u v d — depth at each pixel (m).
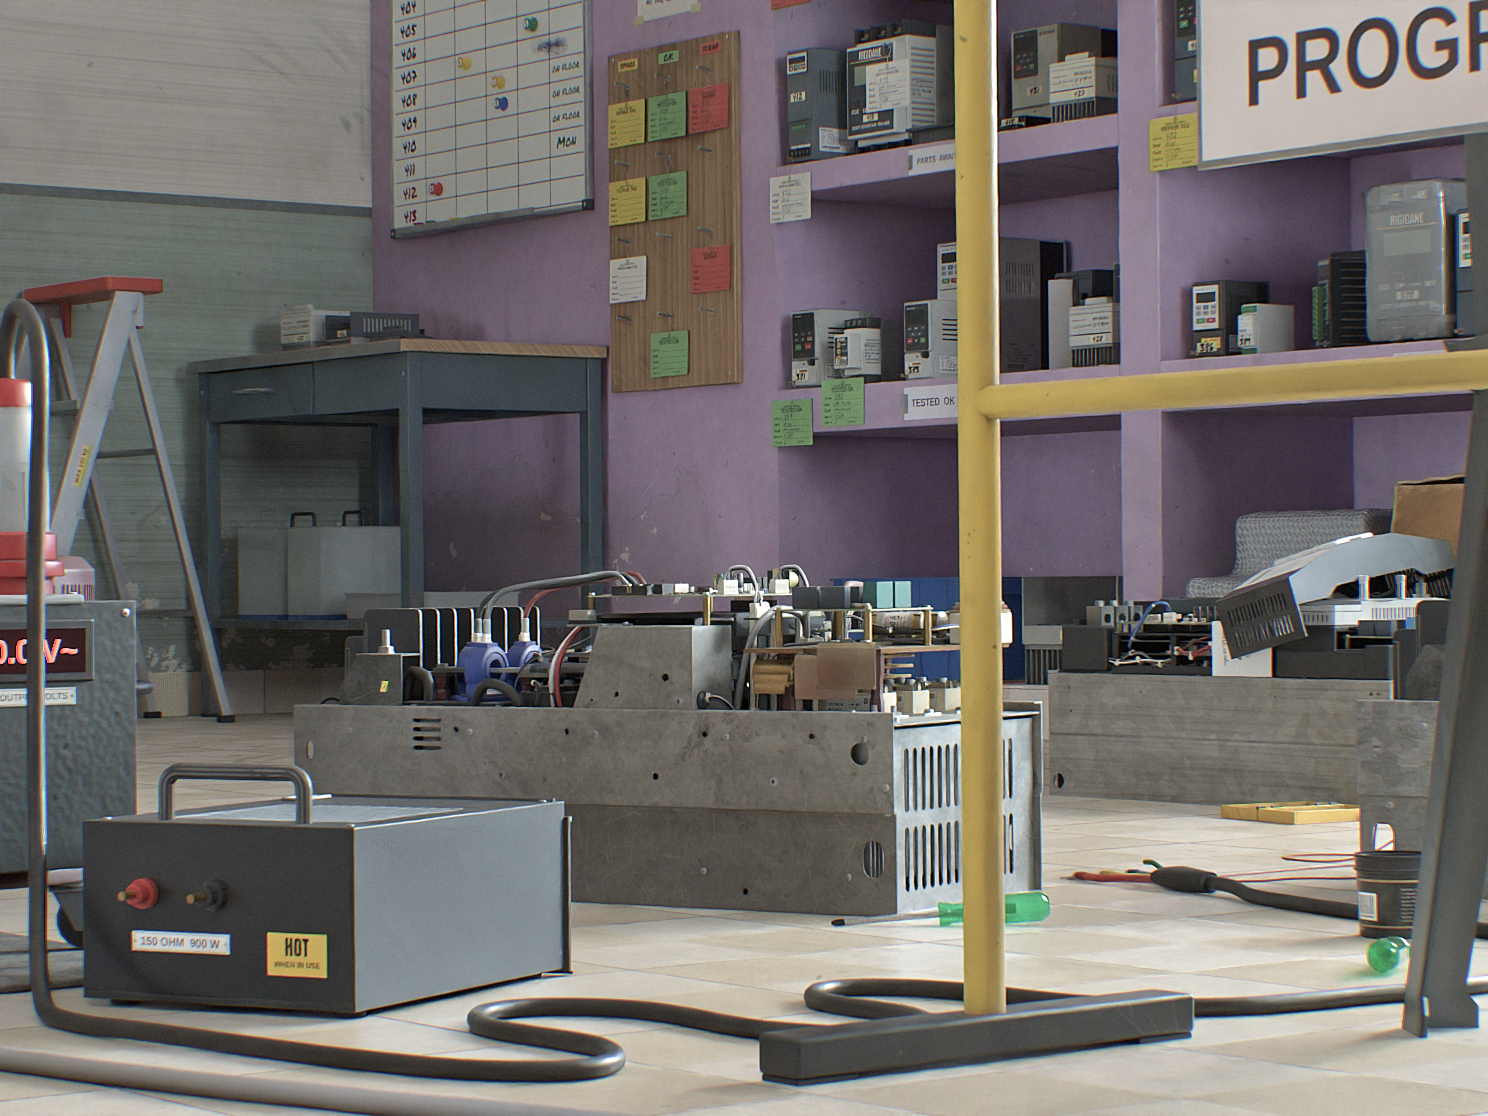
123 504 7.862
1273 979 2.658
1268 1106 2.032
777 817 3.219
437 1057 2.175
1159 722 4.695
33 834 2.569
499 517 7.846
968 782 2.235
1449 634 2.343
